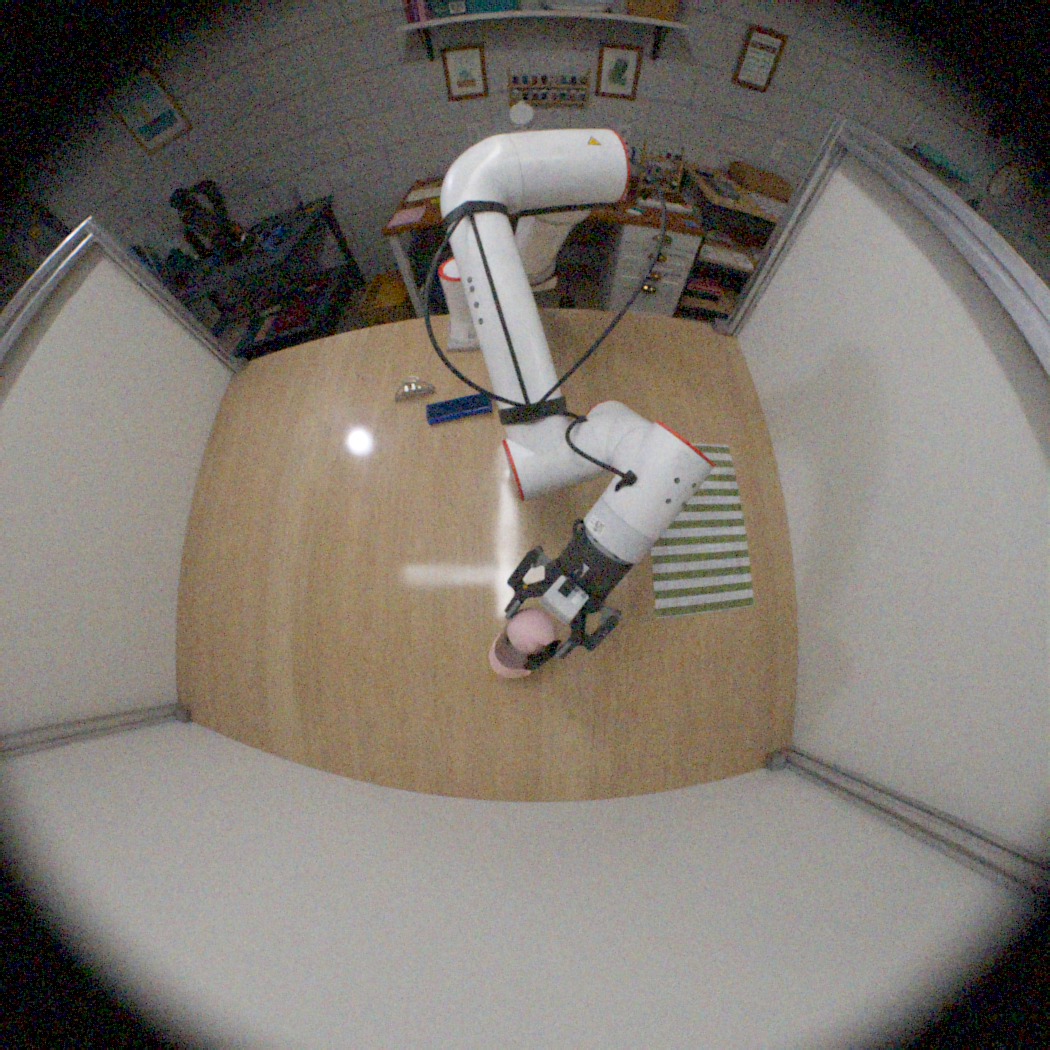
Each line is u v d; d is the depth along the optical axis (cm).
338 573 70.3
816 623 59.2
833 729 47.2
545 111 93.2
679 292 152.7
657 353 82.8
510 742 62.3
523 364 36.0
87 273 28.0
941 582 28.7
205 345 69.8
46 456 28.9
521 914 26.1
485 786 59.8
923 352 27.7
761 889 23.7
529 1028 11.4
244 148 78.8
